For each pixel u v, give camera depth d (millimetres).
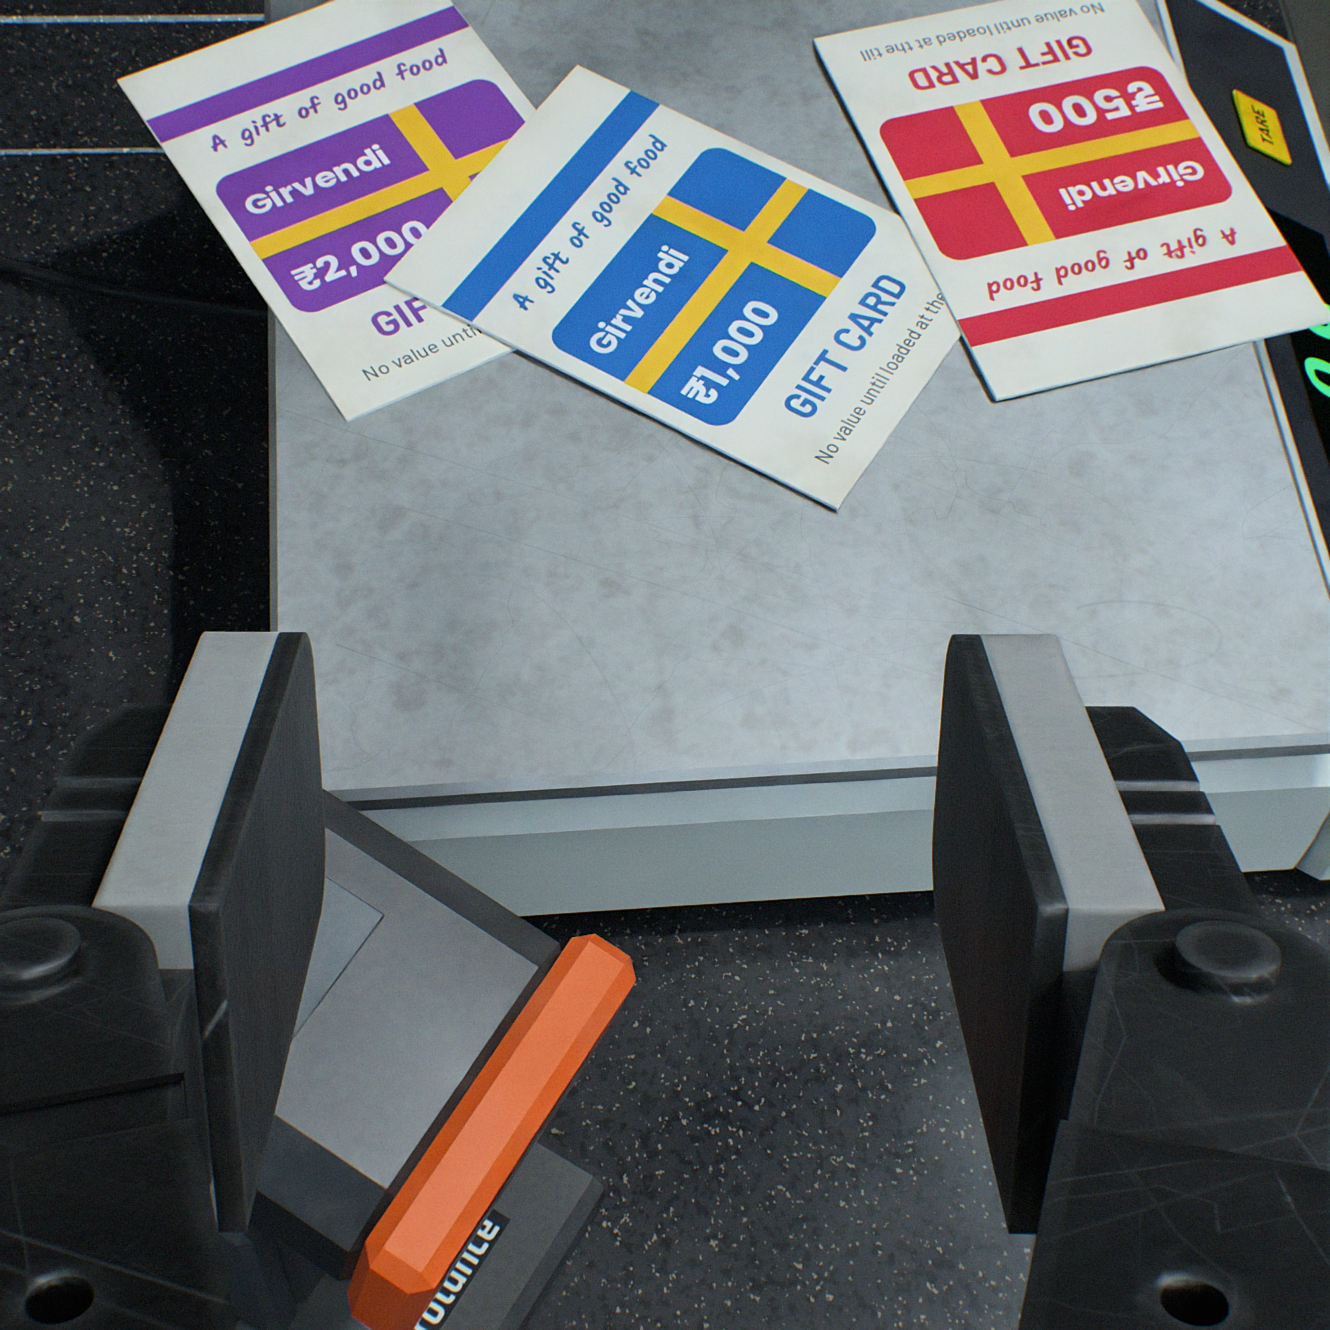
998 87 630
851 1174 560
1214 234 605
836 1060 576
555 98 621
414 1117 389
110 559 649
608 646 530
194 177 602
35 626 636
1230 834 567
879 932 595
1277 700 529
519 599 536
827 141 620
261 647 147
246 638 148
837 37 638
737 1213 554
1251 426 572
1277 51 718
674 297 585
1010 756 134
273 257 589
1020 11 647
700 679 526
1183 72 672
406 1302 384
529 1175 538
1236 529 555
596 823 535
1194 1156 92
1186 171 616
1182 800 138
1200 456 567
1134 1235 87
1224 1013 109
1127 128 624
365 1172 383
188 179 602
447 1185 383
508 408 567
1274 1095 103
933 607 540
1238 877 130
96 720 620
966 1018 145
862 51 635
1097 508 557
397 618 532
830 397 570
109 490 662
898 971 589
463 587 538
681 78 631
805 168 614
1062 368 577
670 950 590
